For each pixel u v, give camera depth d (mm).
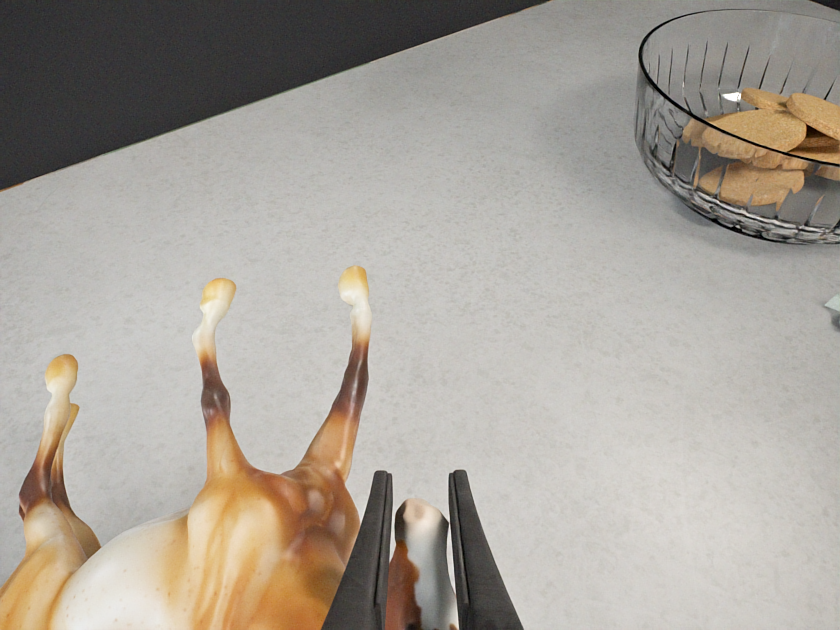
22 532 312
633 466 350
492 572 131
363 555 137
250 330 405
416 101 603
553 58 673
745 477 347
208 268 441
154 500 326
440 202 500
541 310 426
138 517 320
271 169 522
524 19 736
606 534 323
